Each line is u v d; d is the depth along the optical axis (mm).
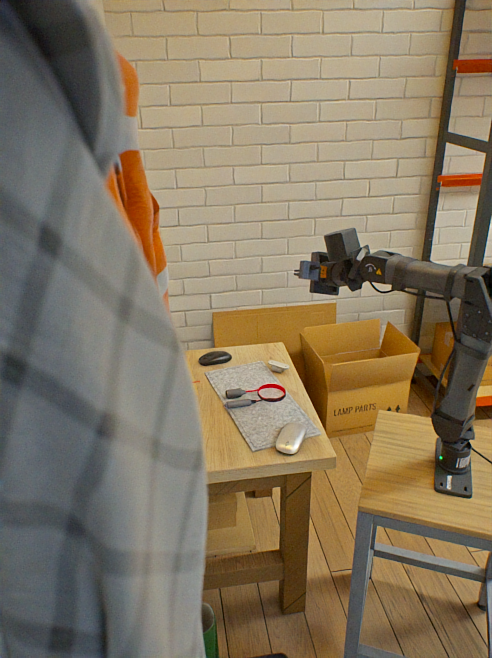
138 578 395
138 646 396
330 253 1242
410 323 2605
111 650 387
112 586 377
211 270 2340
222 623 1571
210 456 1329
